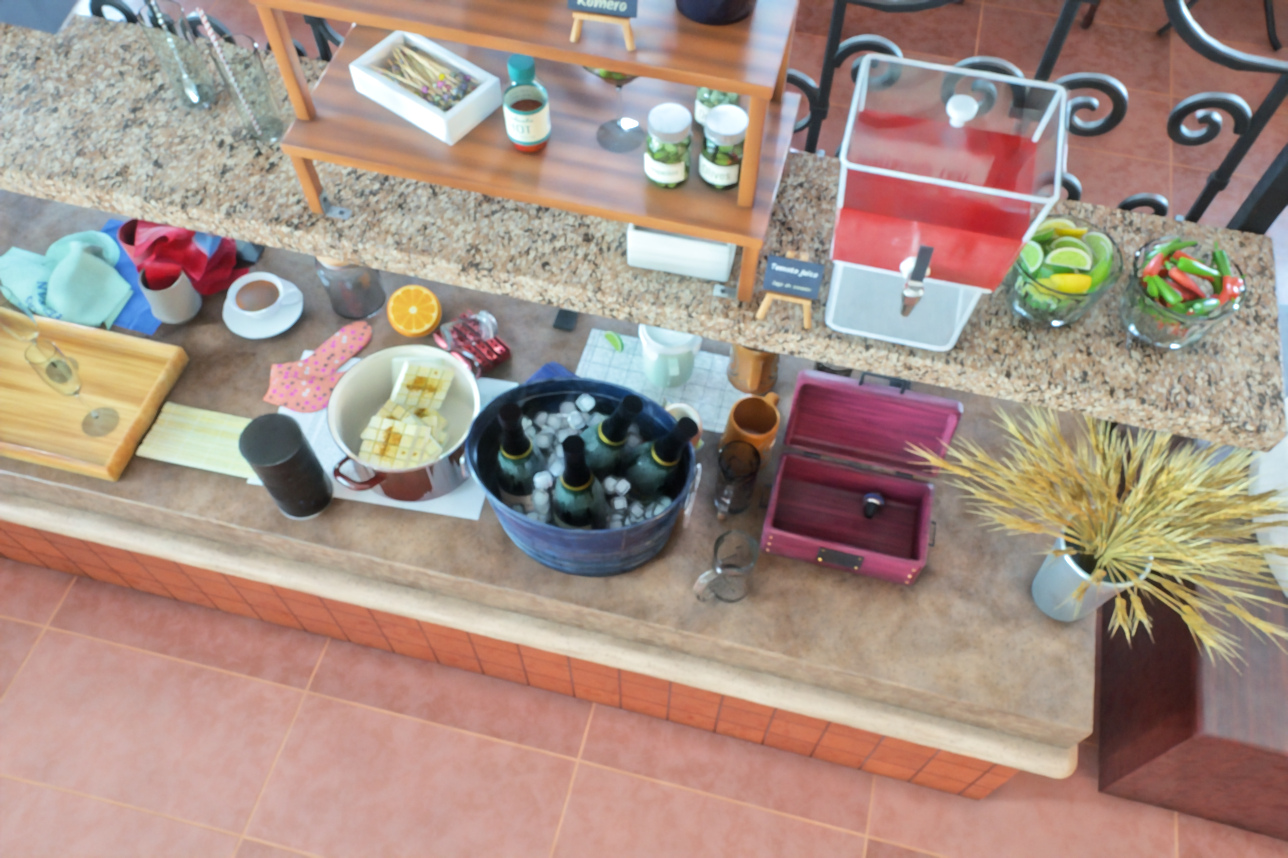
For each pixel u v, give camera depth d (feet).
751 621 5.698
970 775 6.743
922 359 4.576
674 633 5.694
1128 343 4.635
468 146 4.581
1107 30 11.384
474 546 5.906
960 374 4.580
